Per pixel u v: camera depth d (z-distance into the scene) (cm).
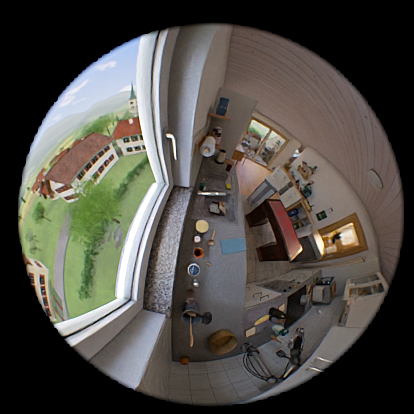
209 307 44.9
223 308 45.9
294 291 58.9
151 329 13.1
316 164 153.2
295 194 217.7
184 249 62.7
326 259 106.3
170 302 29.9
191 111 22.1
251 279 139.1
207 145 47.3
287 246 105.4
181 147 38.2
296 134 167.9
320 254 94.9
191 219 75.7
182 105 19.3
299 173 229.8
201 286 52.2
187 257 60.4
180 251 61.2
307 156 181.5
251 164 381.8
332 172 103.4
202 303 45.7
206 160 128.6
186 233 69.0
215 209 101.3
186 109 21.1
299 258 140.5
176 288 47.5
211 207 101.6
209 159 132.5
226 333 30.8
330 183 116.2
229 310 45.5
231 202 104.4
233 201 99.3
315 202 171.7
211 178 108.7
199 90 14.5
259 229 200.3
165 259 40.5
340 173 78.5
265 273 149.7
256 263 157.4
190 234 69.4
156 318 20.6
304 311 42.1
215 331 33.9
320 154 128.5
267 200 141.8
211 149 49.8
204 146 48.0
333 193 109.9
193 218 76.2
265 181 163.6
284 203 263.9
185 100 17.4
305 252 125.9
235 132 103.9
